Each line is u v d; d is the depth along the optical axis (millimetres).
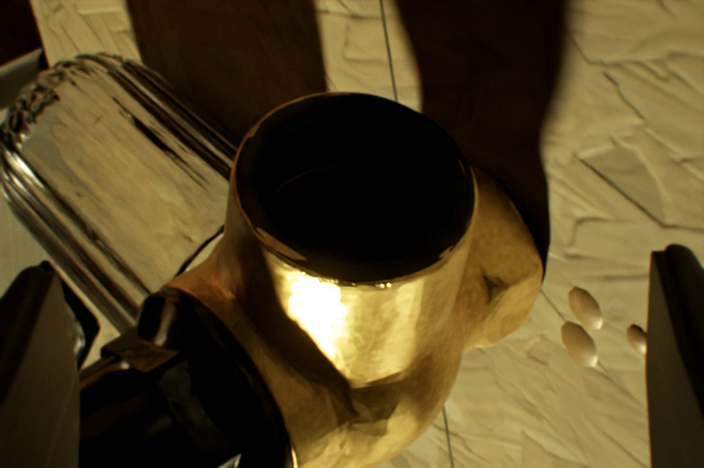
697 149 298
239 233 305
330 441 325
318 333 308
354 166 336
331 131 325
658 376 110
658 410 110
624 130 314
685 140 300
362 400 324
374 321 305
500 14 330
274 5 409
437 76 361
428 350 328
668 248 111
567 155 334
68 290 279
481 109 353
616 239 334
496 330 364
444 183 315
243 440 316
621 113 313
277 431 316
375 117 323
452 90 359
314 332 308
